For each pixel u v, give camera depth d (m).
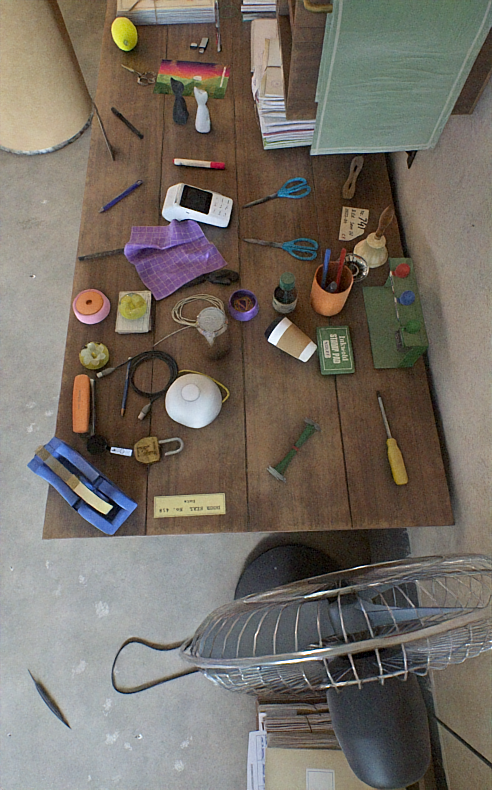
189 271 1.076
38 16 1.807
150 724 1.396
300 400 0.972
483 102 0.766
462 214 0.850
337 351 0.996
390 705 0.502
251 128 1.260
